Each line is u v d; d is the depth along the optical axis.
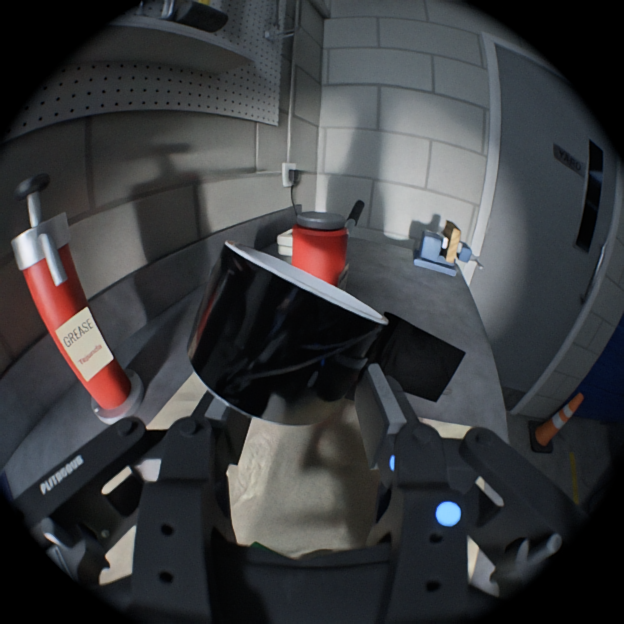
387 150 0.748
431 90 0.508
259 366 0.058
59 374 0.201
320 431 0.233
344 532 0.140
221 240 0.506
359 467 0.197
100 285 0.274
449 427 0.226
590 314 0.544
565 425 0.828
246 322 0.057
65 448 0.145
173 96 0.225
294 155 0.702
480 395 0.261
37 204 0.085
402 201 0.844
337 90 0.658
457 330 0.388
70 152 0.138
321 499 0.170
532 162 0.459
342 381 0.068
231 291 0.059
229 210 0.522
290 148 0.648
